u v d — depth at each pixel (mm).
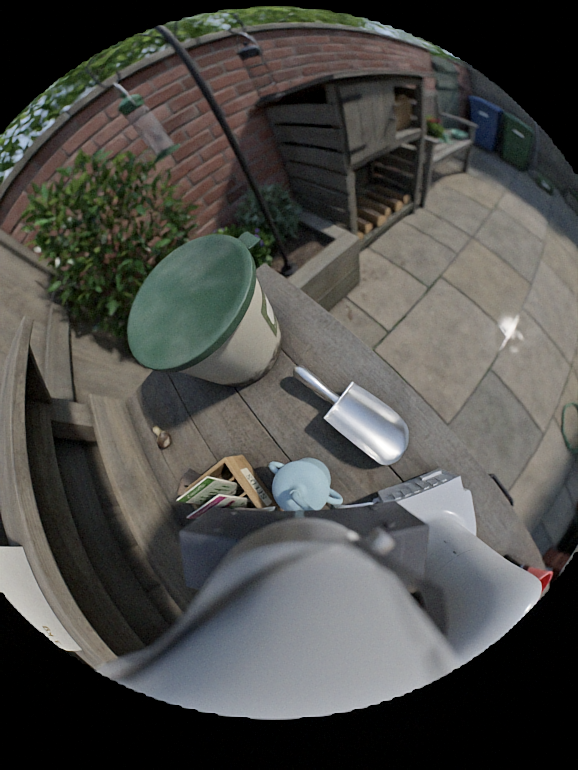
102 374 651
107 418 406
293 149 847
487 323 985
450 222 1244
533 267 906
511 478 696
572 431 550
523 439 728
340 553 52
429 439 283
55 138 294
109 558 241
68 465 314
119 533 321
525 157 799
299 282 996
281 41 333
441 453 270
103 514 306
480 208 1180
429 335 1101
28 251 516
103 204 438
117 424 422
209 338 225
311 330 401
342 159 710
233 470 304
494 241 1076
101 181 423
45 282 588
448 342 1051
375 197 1290
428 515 194
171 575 243
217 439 393
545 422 682
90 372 600
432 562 122
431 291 1164
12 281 408
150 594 248
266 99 383
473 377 948
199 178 854
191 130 636
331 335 386
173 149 387
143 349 261
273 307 441
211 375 306
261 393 394
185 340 239
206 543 91
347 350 369
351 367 358
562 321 736
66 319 591
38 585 57
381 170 1273
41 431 236
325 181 914
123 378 748
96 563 212
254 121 736
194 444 405
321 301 1195
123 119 428
